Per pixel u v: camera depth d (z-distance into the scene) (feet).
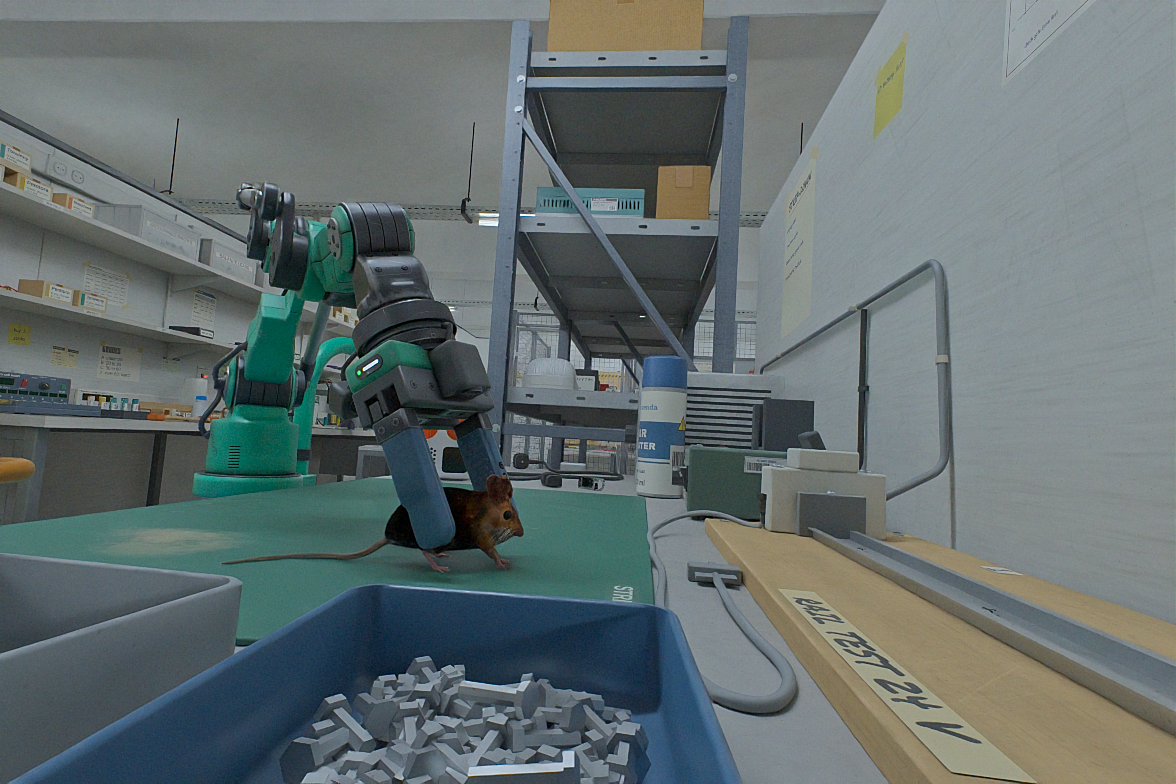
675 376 2.724
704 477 1.959
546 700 0.448
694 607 0.900
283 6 7.863
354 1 7.764
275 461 2.227
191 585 0.547
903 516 1.856
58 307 7.011
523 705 0.407
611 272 6.593
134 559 0.955
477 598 0.540
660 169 5.135
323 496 1.914
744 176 15.647
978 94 1.567
